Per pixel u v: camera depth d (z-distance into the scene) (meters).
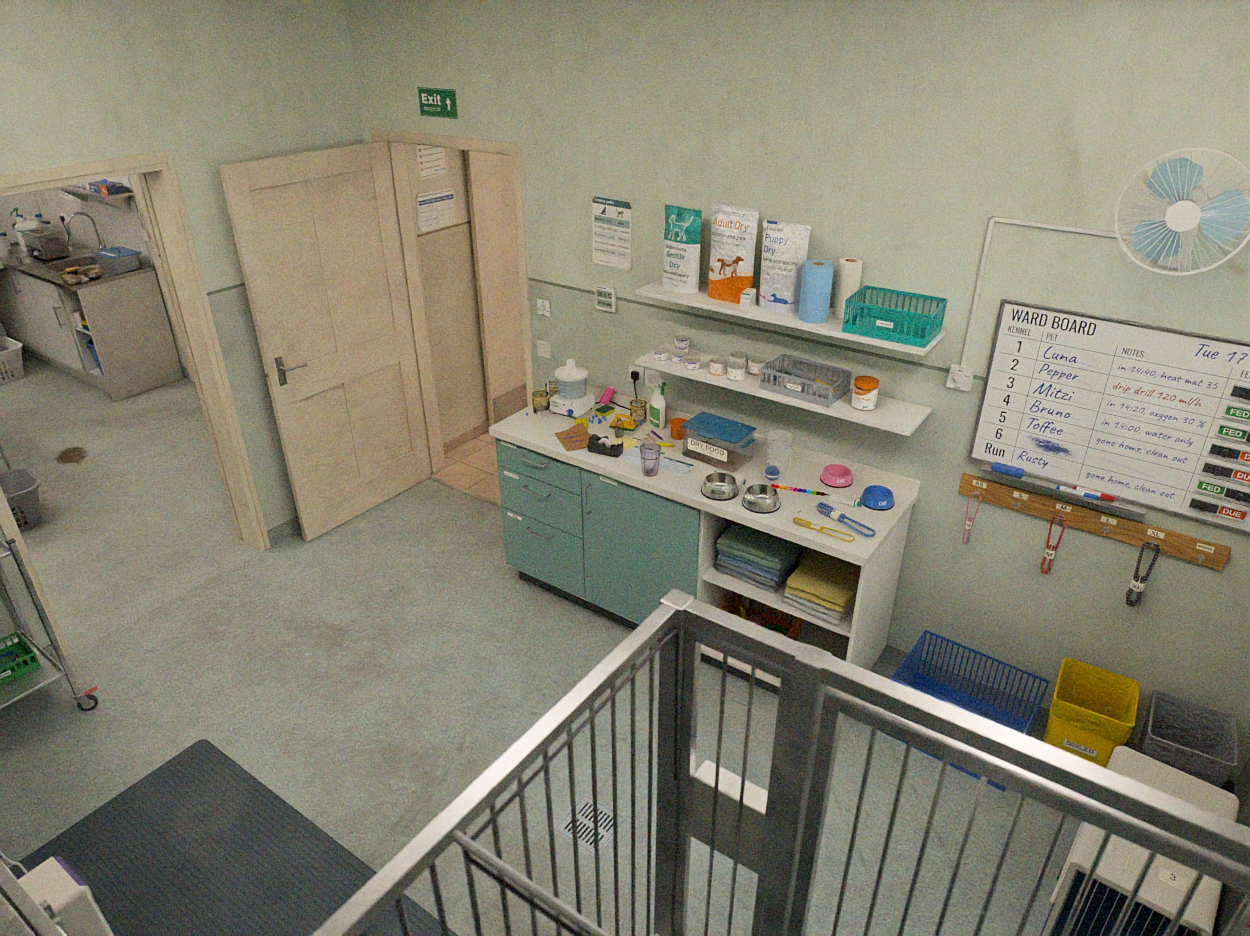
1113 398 2.805
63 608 4.157
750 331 3.527
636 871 2.904
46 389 6.498
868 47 2.816
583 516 3.788
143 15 3.381
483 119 3.890
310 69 4.042
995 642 3.451
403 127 4.204
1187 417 2.699
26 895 1.188
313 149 4.176
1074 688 3.247
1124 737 2.950
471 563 4.488
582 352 4.121
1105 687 3.179
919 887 2.846
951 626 3.542
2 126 3.098
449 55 3.853
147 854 2.952
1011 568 3.279
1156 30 2.358
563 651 3.885
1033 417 2.983
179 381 6.623
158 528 4.787
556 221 3.886
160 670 3.773
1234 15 2.249
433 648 3.904
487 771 0.983
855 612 3.152
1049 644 3.315
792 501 3.316
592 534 3.803
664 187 3.485
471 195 5.074
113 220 6.326
